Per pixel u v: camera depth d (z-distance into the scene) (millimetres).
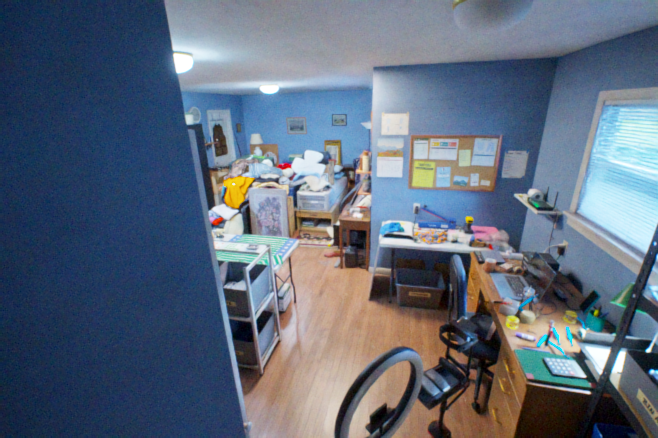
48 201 188
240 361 2382
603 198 1933
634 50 1712
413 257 3588
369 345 2631
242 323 2733
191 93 5735
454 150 3061
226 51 2017
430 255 3527
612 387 1180
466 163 3075
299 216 5015
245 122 7681
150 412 277
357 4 1176
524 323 1787
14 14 164
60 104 191
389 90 3024
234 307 2195
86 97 206
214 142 6288
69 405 206
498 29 1152
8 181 168
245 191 4801
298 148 7584
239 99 7395
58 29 187
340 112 7036
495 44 2011
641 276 1067
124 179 238
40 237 184
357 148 7231
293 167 5357
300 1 1127
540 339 1662
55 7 184
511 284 2147
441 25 1511
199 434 350
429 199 3306
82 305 212
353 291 3421
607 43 1957
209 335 359
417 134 3105
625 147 1778
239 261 2608
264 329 2430
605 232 1905
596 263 1962
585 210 2132
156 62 262
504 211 3158
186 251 313
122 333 244
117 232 235
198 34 1556
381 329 2818
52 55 185
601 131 2019
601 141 2029
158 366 283
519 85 2744
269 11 1231
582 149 2184
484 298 2372
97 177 217
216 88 5091
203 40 1688
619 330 1158
